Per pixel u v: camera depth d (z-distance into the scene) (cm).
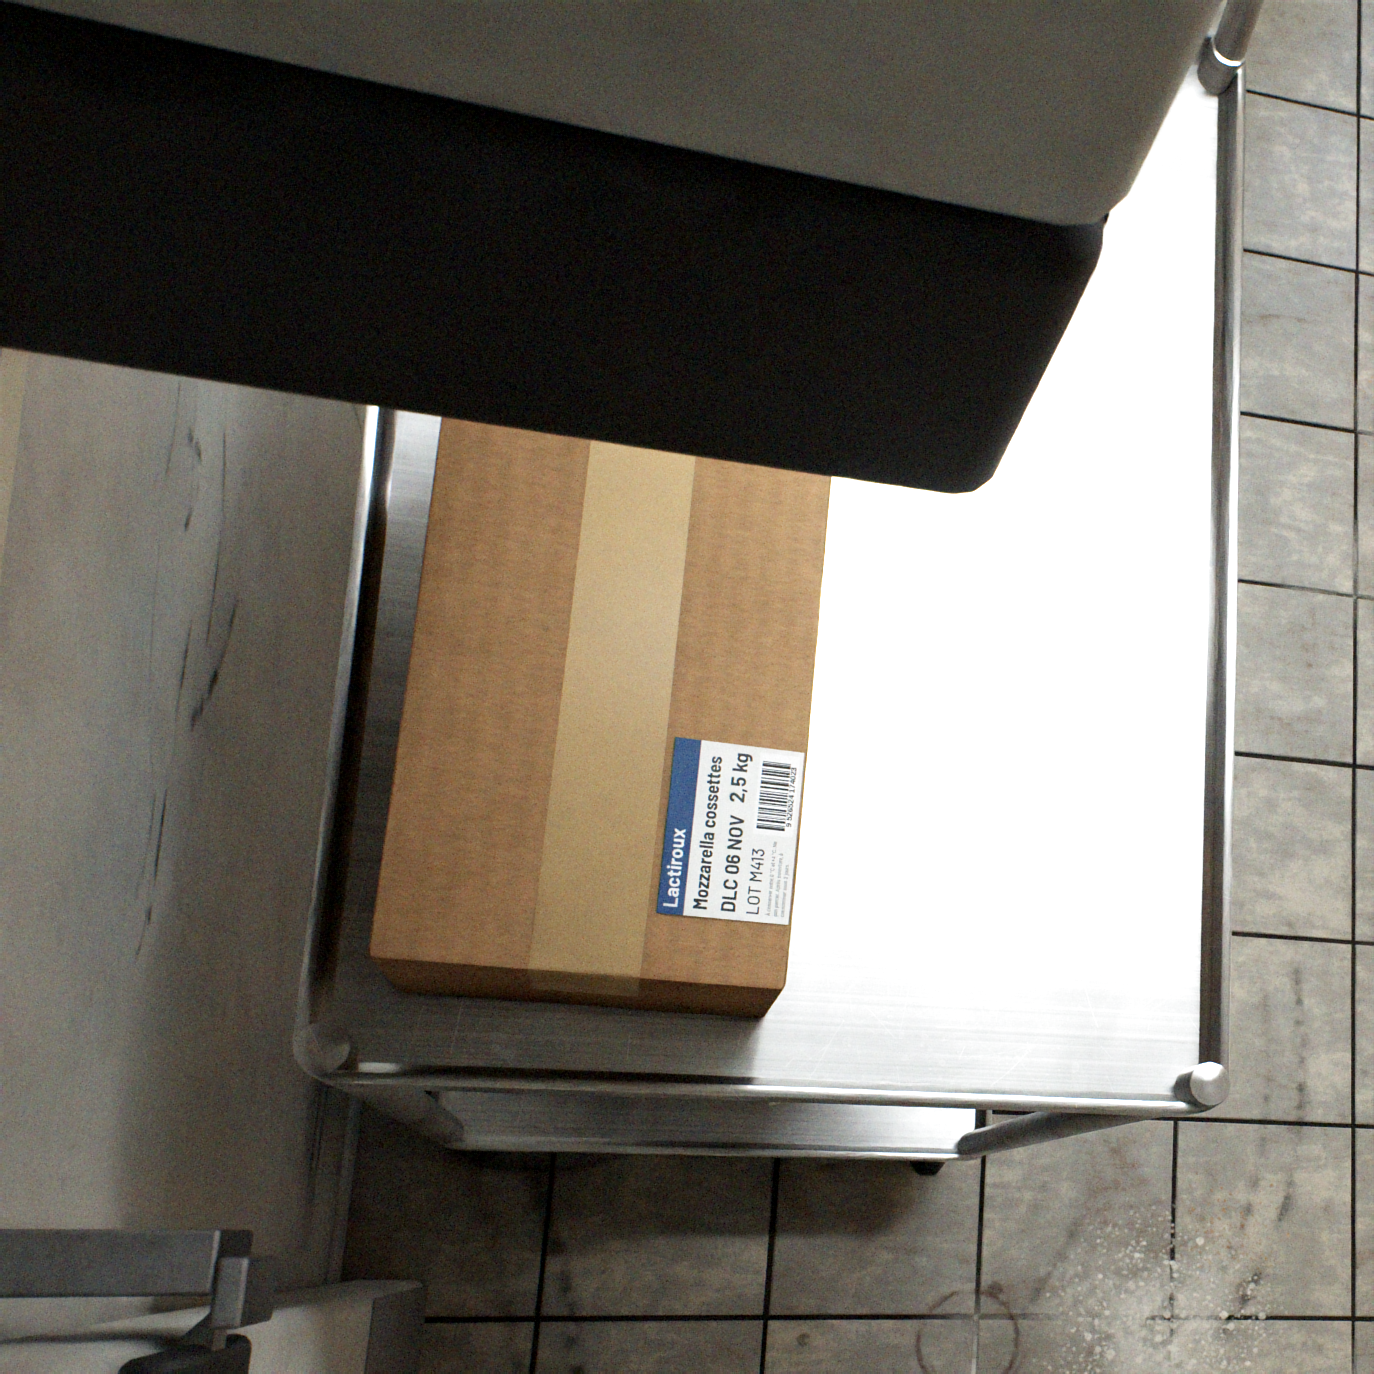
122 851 86.8
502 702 84.8
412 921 81.9
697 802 86.6
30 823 73.8
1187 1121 192.5
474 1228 169.1
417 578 96.2
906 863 101.5
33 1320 80.3
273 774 119.2
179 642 93.8
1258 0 111.0
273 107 29.2
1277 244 215.5
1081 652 107.1
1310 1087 197.3
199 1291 68.1
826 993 98.8
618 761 85.9
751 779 87.6
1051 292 33.7
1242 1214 192.2
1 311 35.6
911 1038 99.8
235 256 33.3
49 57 28.3
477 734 84.2
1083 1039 102.9
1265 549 207.7
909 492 105.6
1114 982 104.0
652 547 88.3
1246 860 199.9
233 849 109.6
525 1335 168.8
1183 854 106.8
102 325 36.0
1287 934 199.8
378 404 39.0
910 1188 181.9
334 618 136.7
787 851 87.5
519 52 27.4
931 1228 181.9
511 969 83.0
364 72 28.1
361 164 30.4
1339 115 221.5
